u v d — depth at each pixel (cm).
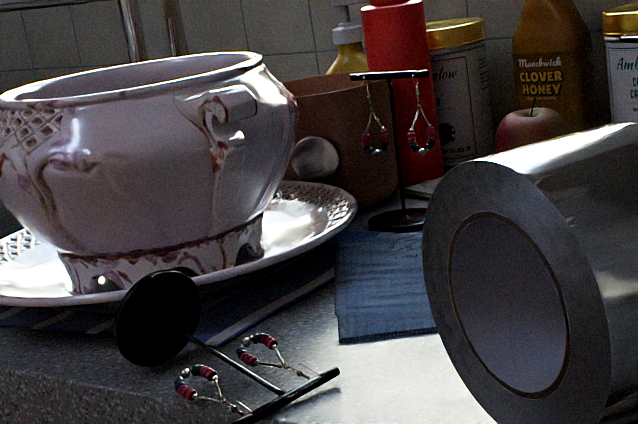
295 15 126.6
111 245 73.2
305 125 90.2
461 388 56.1
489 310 52.2
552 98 99.7
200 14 135.3
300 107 89.7
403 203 87.7
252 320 70.3
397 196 97.0
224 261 76.5
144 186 70.0
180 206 71.6
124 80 87.3
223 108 67.5
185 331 66.2
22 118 72.4
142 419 62.1
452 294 51.7
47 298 69.0
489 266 52.2
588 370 44.3
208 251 75.6
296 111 78.7
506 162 46.1
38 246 87.4
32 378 67.5
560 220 43.5
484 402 51.7
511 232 52.0
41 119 71.3
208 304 75.0
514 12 110.0
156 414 61.3
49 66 155.0
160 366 65.3
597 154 46.5
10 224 144.4
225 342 67.1
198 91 71.4
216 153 70.1
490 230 51.0
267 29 129.6
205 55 85.9
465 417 52.8
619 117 94.2
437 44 102.0
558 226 43.7
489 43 112.6
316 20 124.9
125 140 69.2
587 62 98.9
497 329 52.0
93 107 70.1
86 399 64.8
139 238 72.6
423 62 98.5
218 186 71.4
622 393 44.1
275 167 75.9
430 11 115.7
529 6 99.4
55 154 69.9
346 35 111.5
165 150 69.4
